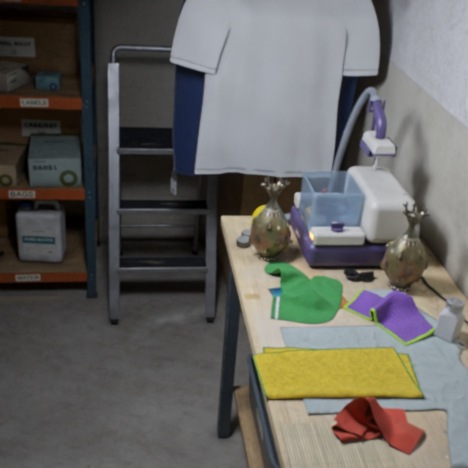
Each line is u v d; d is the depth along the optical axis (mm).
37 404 2638
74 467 2397
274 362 1611
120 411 2636
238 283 1894
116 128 2970
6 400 2645
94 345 2955
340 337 1715
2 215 3339
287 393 1517
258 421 2250
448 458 1408
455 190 1985
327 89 2456
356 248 1964
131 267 3058
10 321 3055
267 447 2050
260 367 1595
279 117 2460
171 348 2974
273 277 1930
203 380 2816
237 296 2282
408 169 2307
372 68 2421
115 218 3026
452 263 2003
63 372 2798
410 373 1615
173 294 3320
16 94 2797
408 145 2307
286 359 1621
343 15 2336
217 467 2440
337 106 2491
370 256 1979
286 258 2023
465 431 1473
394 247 1872
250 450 2241
